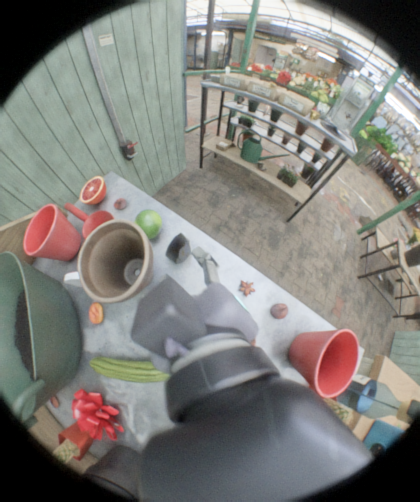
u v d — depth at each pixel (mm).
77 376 157
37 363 73
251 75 3255
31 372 105
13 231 141
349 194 1793
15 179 254
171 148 1091
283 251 1263
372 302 1177
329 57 1599
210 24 446
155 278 248
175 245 208
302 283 1176
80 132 426
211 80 691
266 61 4285
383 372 166
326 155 883
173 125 918
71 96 263
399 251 782
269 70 2268
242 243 1245
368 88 252
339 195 1716
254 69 2358
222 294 65
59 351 120
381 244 1122
